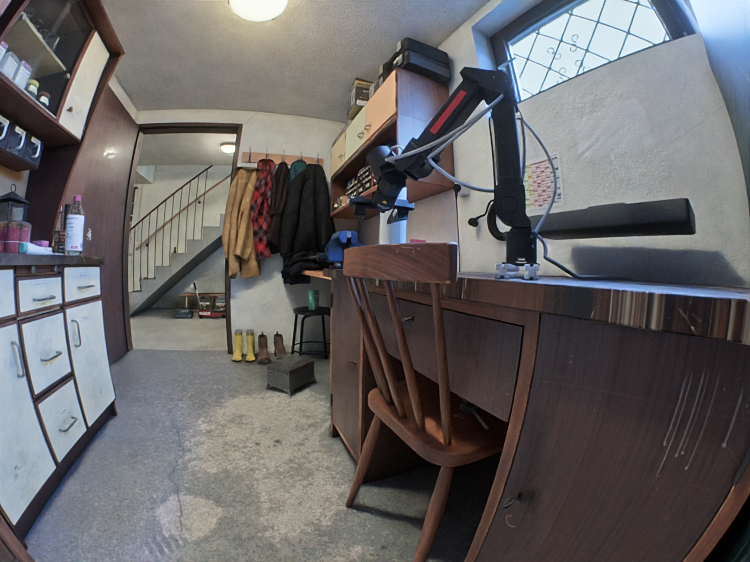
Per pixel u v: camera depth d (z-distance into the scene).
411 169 0.568
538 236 0.468
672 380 0.135
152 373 1.544
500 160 0.469
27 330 0.424
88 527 0.324
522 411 0.298
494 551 0.278
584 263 0.722
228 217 2.072
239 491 0.723
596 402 0.207
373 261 0.442
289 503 0.708
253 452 0.965
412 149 0.565
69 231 0.707
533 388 0.288
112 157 1.405
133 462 0.693
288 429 1.182
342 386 1.000
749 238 0.223
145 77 1.322
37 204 0.677
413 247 0.384
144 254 3.881
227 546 0.480
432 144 0.475
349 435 0.930
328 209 2.186
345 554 0.519
